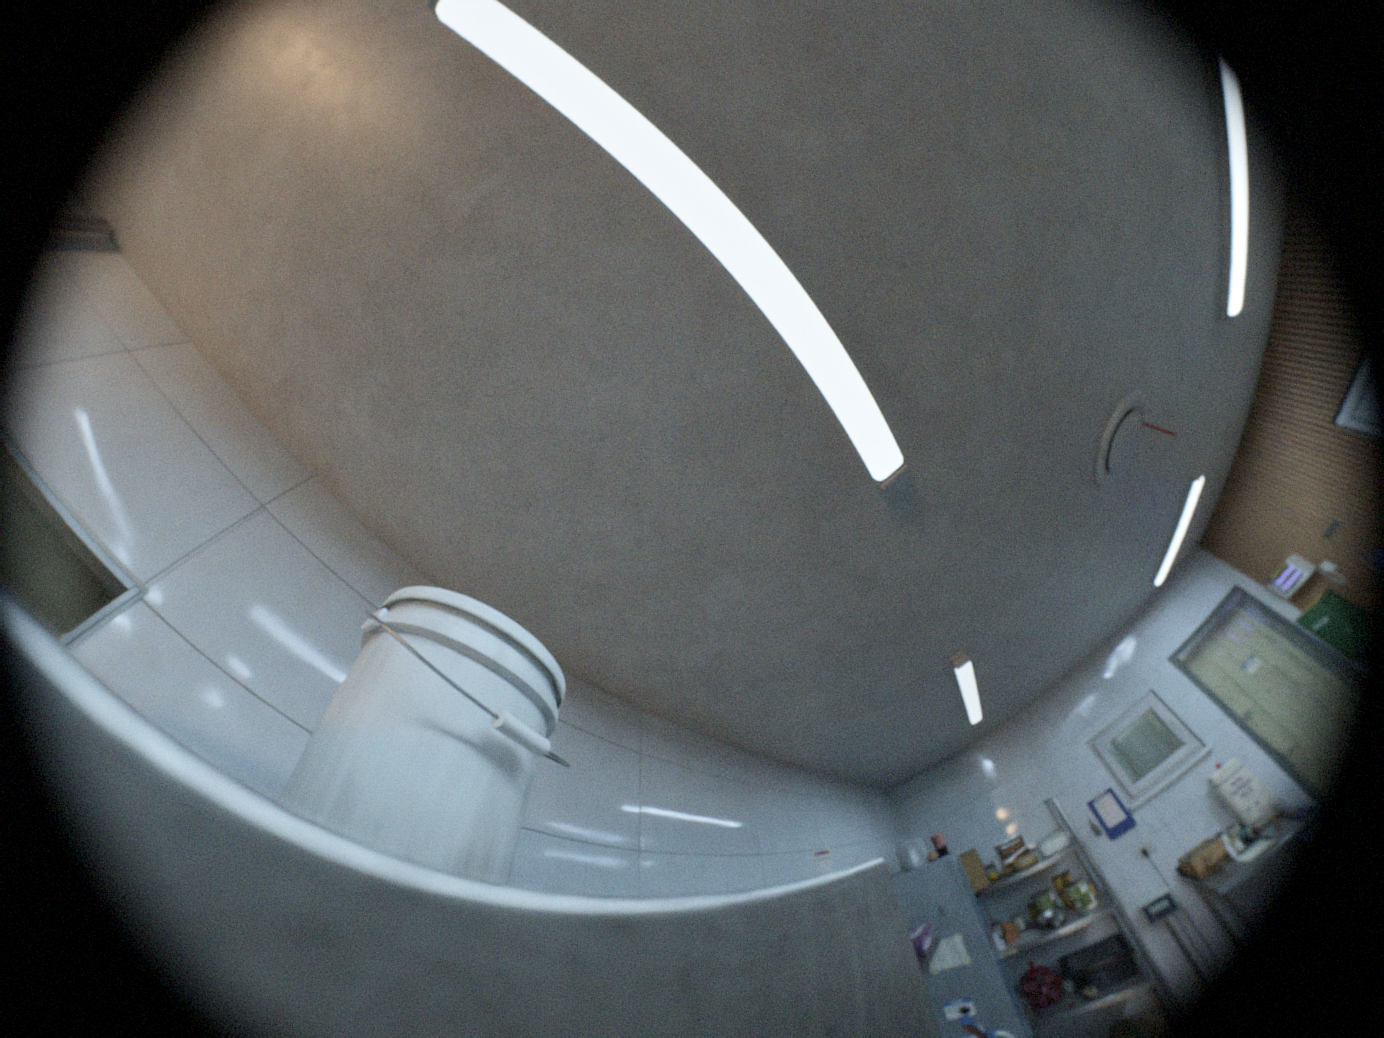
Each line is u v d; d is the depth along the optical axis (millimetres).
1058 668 1522
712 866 722
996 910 1000
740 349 514
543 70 216
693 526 679
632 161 310
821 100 285
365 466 551
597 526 666
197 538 261
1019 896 967
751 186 374
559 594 751
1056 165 270
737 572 745
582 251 416
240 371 377
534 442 570
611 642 842
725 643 867
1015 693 1542
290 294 338
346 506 592
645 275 445
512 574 716
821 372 481
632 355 510
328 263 334
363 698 156
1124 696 1229
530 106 273
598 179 356
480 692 211
